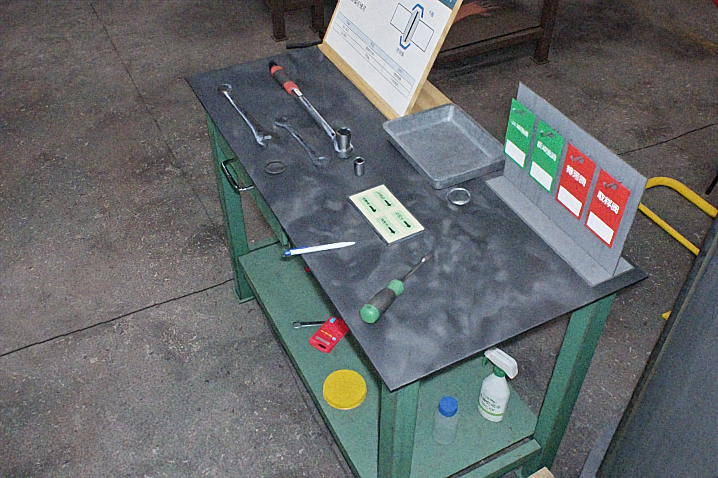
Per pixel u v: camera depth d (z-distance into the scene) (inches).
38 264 96.23
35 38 142.78
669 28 146.88
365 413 70.26
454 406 64.85
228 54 138.32
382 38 67.57
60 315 89.64
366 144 63.20
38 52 138.63
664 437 44.11
